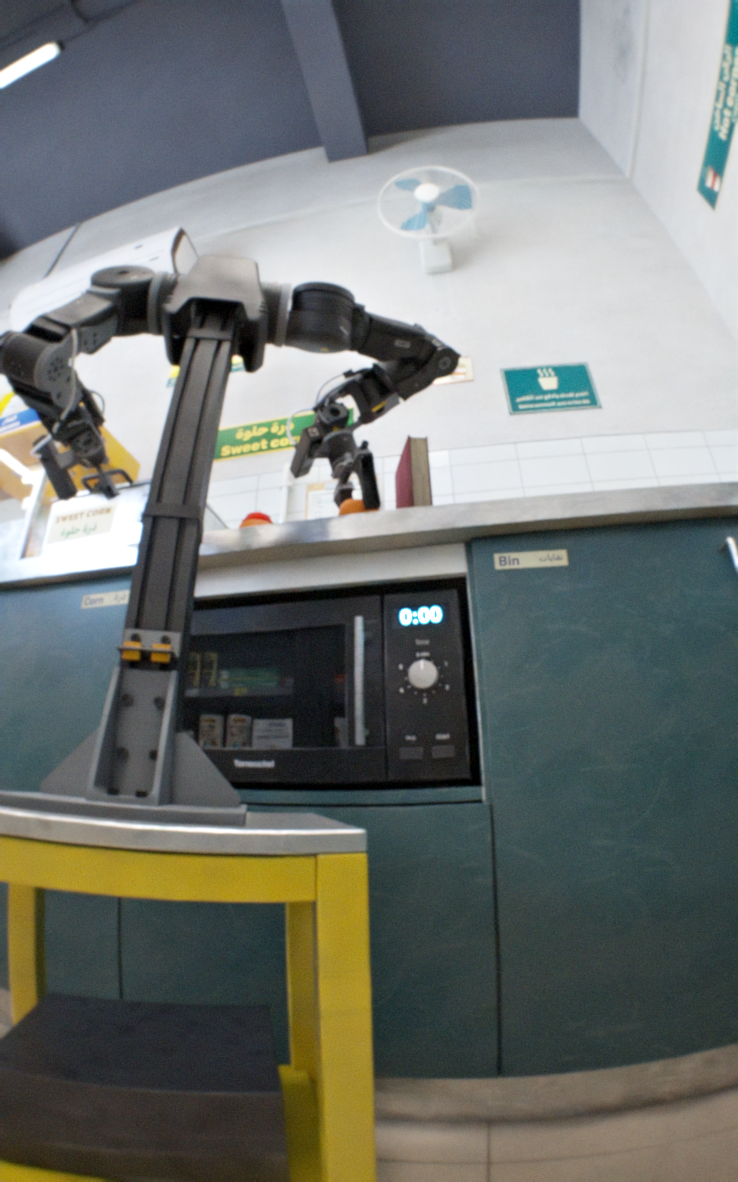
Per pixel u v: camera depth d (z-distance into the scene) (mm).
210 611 831
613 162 2116
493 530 758
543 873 576
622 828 578
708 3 879
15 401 1512
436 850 610
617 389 1531
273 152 2650
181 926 616
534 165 2177
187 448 575
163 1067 301
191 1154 244
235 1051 348
